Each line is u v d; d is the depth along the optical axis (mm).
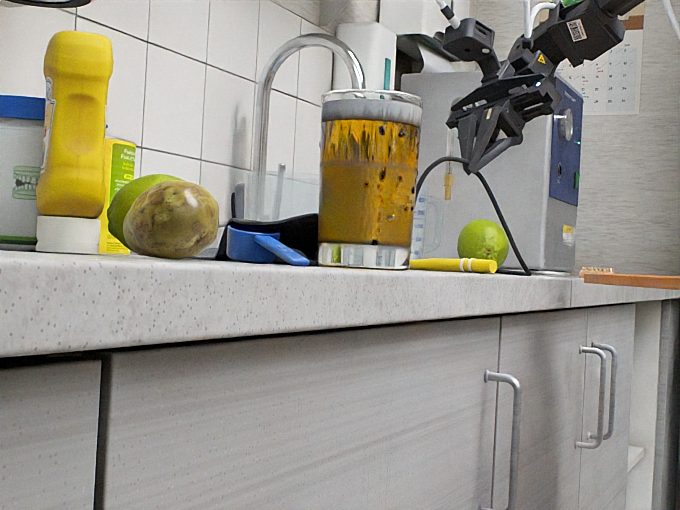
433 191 2027
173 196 568
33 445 373
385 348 687
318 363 592
